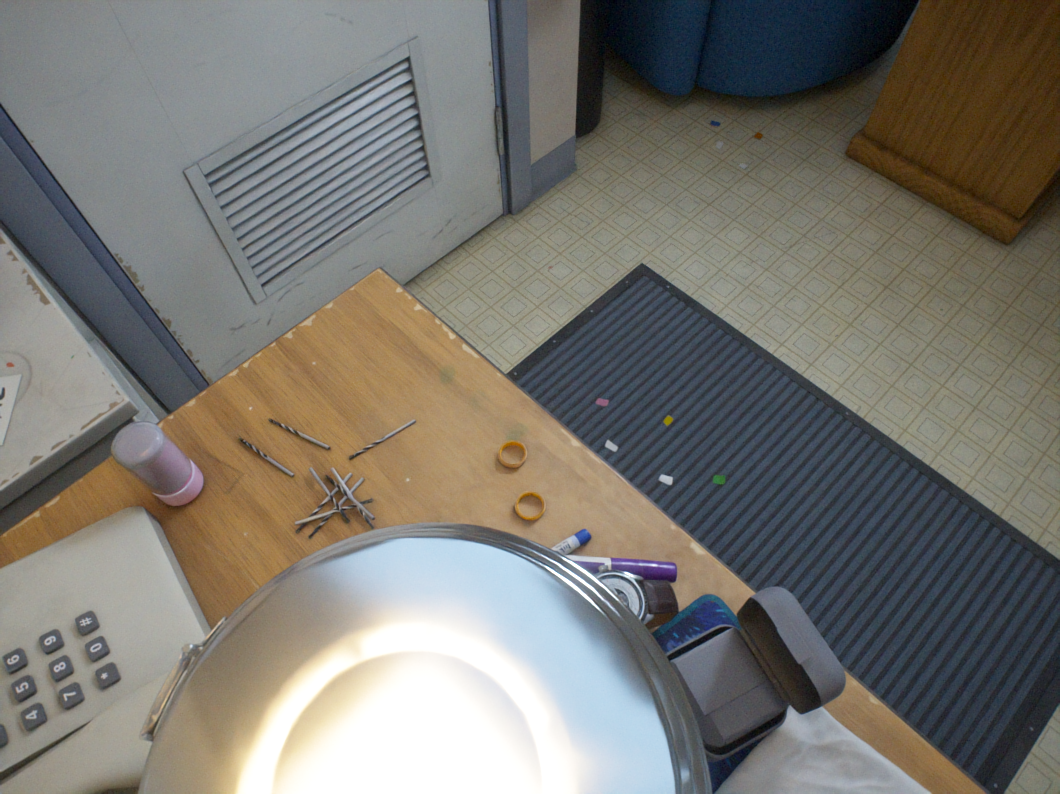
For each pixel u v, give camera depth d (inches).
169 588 18.78
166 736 8.47
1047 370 56.73
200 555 20.44
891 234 64.68
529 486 21.17
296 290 54.11
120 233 40.95
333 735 8.44
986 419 54.69
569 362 58.56
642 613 17.03
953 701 44.41
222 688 8.73
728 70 68.05
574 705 8.49
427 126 52.85
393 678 8.75
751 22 63.25
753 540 50.34
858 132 68.39
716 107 74.52
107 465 22.05
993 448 53.41
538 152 64.88
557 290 62.72
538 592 9.21
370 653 8.91
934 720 43.85
